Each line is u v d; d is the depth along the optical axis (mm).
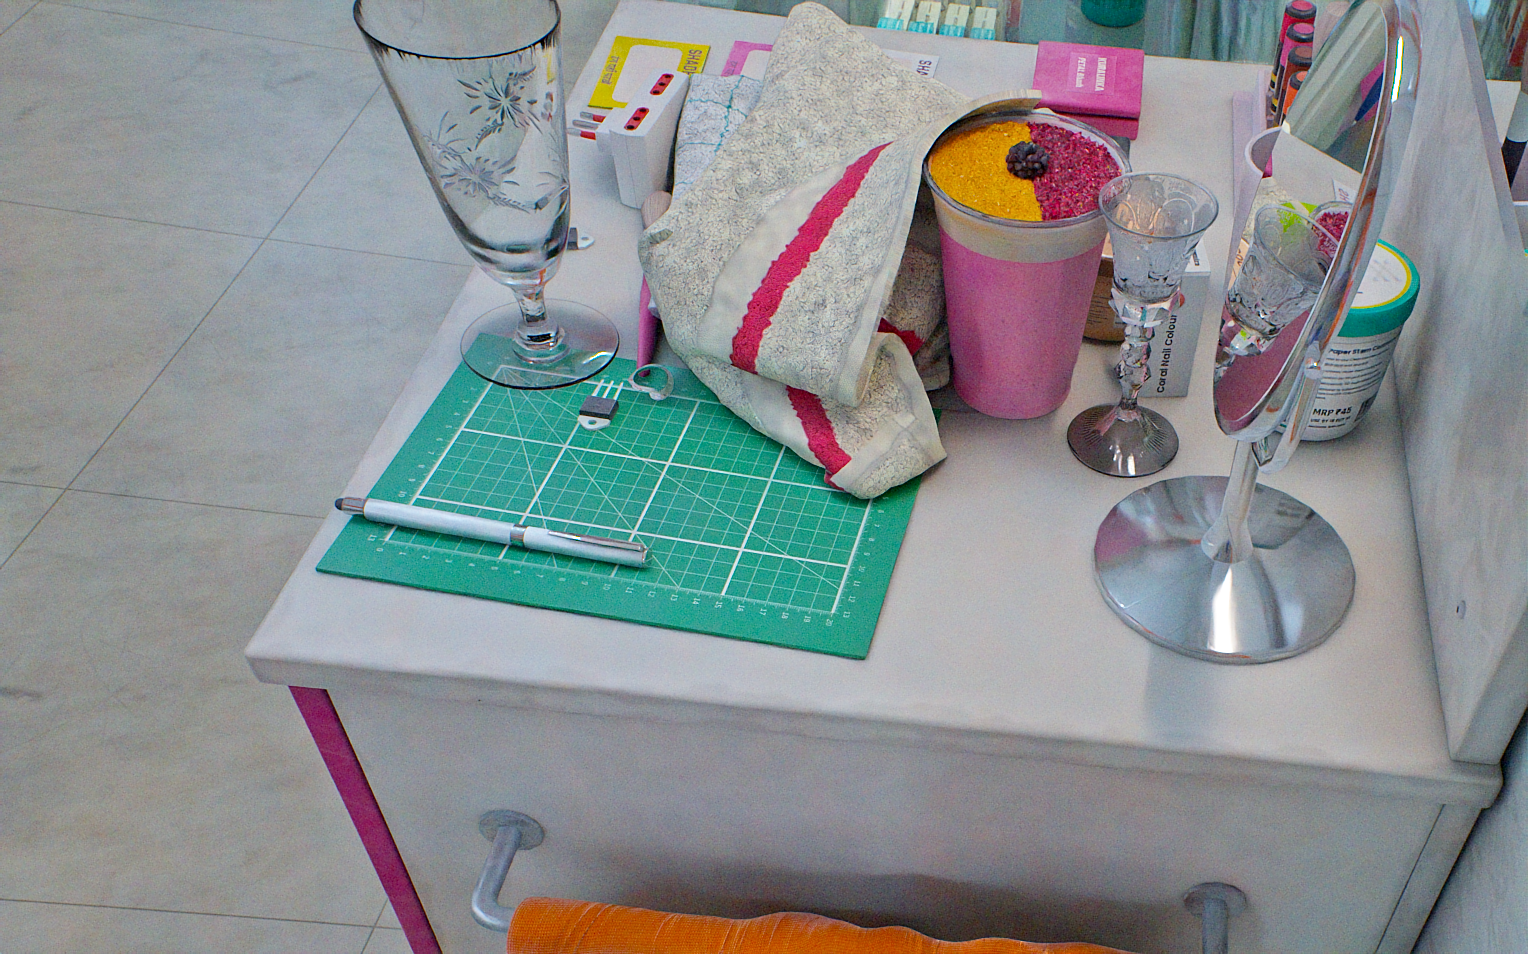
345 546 656
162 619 1851
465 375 741
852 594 655
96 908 1583
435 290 2337
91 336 2200
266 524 1971
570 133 861
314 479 2034
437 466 695
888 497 700
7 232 2346
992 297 690
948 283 708
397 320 2280
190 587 1889
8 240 2333
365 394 2160
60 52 2696
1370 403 740
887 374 717
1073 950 668
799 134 768
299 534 1963
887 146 719
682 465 707
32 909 1580
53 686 1773
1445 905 683
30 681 1777
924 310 727
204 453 2054
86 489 1993
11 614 1843
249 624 1854
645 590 649
